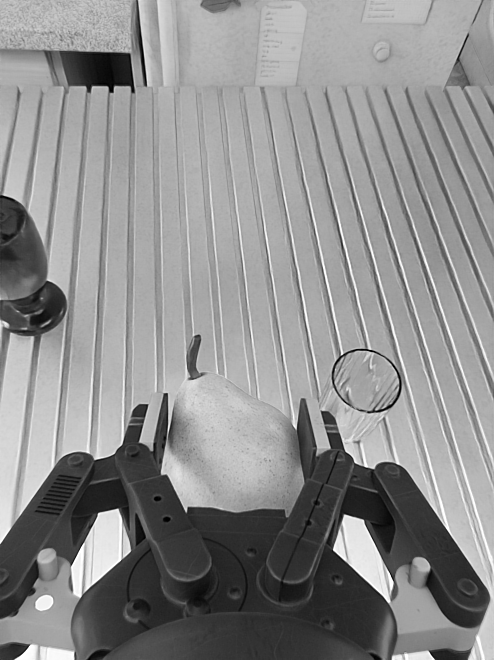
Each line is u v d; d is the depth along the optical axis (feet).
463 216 2.439
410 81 3.176
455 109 2.847
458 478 1.848
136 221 2.294
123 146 2.526
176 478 0.716
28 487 1.699
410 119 2.770
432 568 0.491
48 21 2.939
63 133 2.601
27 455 1.755
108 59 4.940
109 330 2.011
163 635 0.341
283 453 0.720
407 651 0.470
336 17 2.825
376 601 0.459
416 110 2.815
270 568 0.449
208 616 0.348
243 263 2.220
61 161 2.450
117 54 5.028
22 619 0.447
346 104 2.799
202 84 3.118
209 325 2.052
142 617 0.430
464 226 2.407
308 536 0.494
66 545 0.540
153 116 2.678
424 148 2.661
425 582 0.498
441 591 0.476
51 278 2.114
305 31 2.881
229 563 0.485
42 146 2.489
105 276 2.142
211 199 2.391
